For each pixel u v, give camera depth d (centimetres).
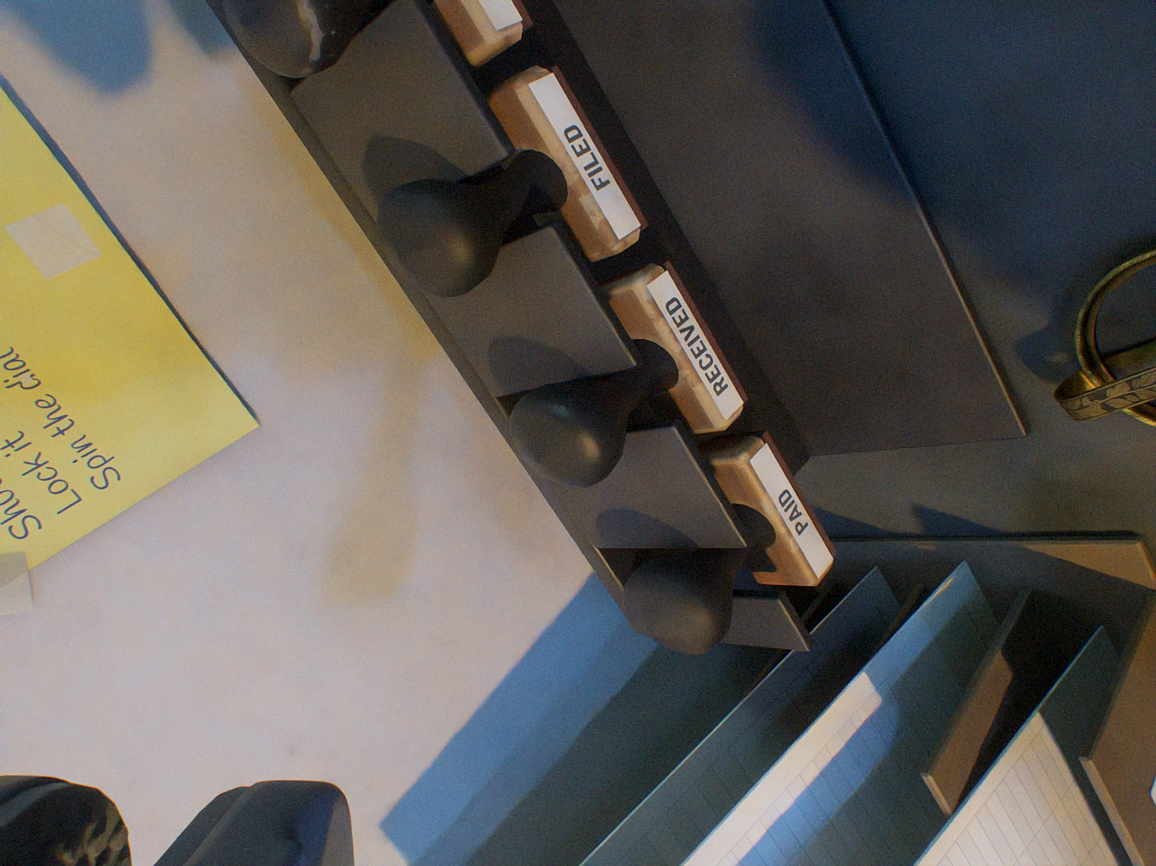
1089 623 36.6
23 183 29.1
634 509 28.8
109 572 29.9
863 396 36.2
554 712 40.2
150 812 29.8
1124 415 31.0
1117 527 33.8
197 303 32.6
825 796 34.2
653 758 43.5
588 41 33.7
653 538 29.2
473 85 22.4
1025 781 33.6
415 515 37.1
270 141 35.0
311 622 33.9
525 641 39.7
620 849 34.5
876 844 35.6
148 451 30.7
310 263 35.5
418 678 36.3
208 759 31.1
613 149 34.4
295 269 35.1
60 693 28.6
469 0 24.0
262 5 20.8
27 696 28.1
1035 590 37.1
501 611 39.1
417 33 22.1
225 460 32.6
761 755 38.1
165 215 32.3
